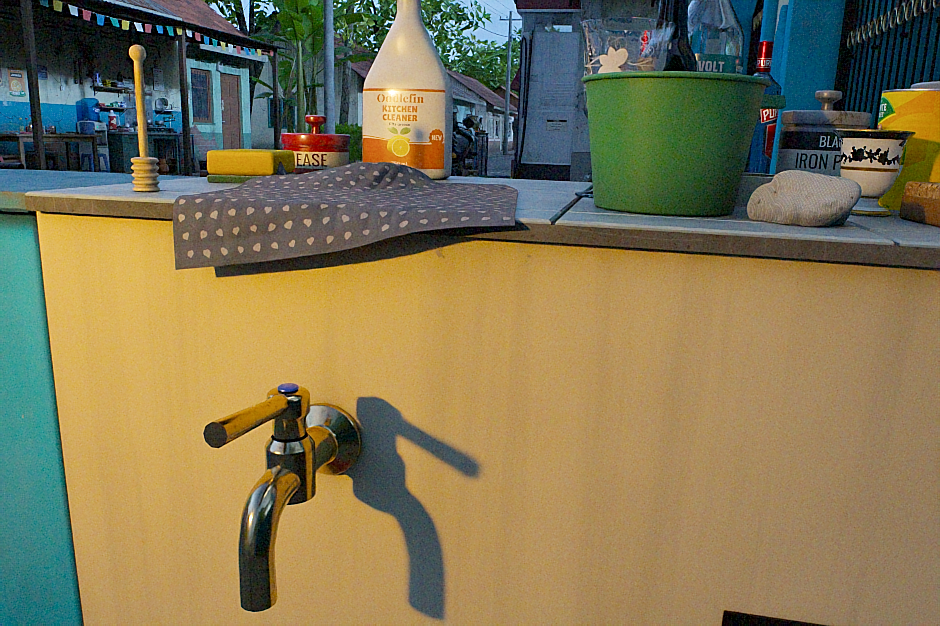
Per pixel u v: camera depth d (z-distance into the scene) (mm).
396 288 500
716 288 452
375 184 651
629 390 479
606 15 6511
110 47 12462
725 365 462
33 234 566
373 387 521
